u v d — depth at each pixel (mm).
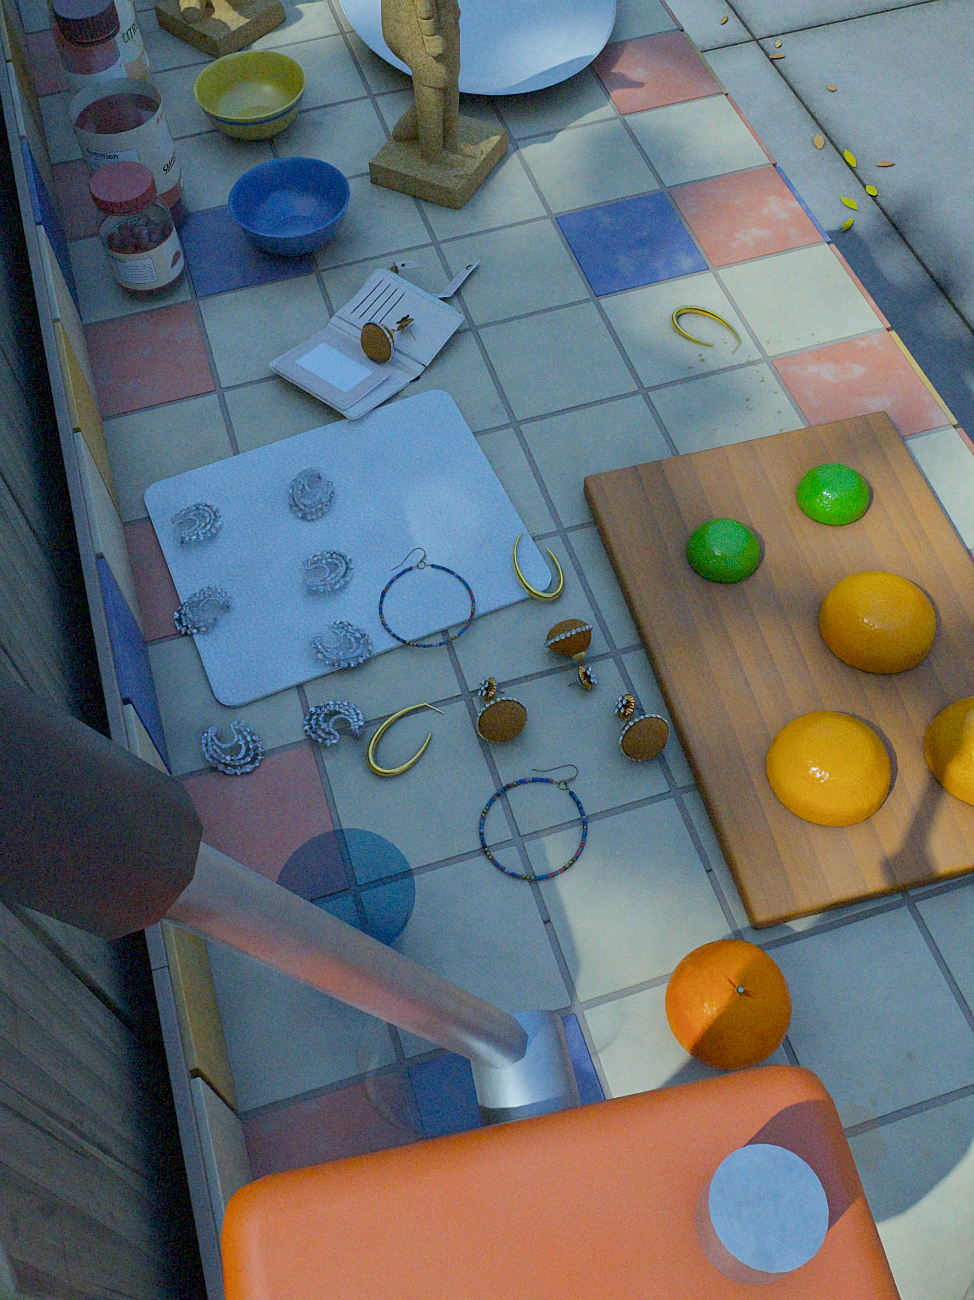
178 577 866
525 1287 268
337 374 951
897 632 774
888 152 2479
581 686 814
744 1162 257
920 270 2298
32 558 715
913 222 2368
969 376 2155
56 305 873
